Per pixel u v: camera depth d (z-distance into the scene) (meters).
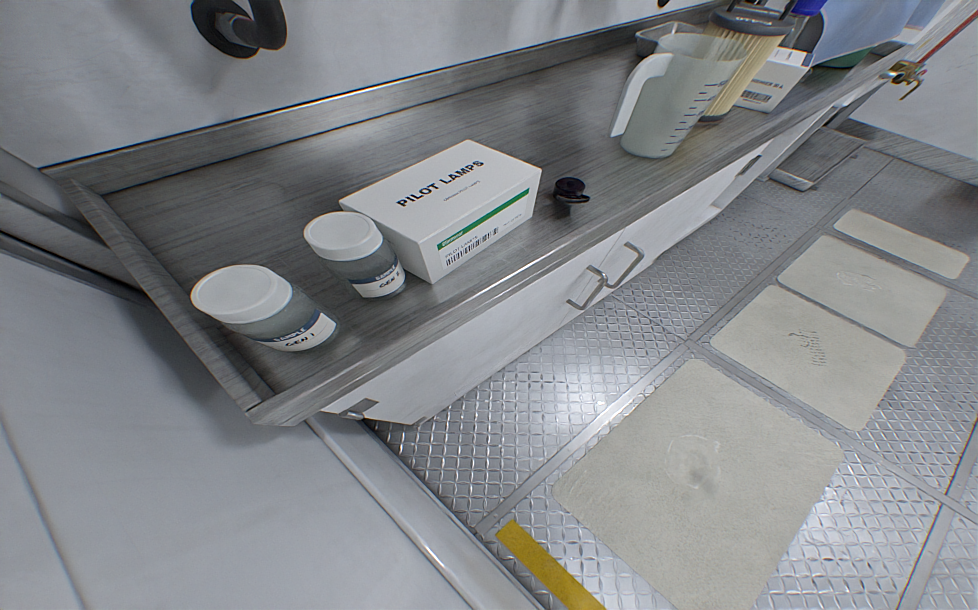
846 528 0.667
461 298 0.259
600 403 0.782
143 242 0.307
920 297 1.021
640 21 0.613
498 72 0.511
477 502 0.657
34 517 0.133
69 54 0.259
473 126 0.449
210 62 0.310
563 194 0.360
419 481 0.651
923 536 0.667
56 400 0.199
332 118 0.414
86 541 0.149
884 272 1.072
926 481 0.725
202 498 0.219
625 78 0.559
